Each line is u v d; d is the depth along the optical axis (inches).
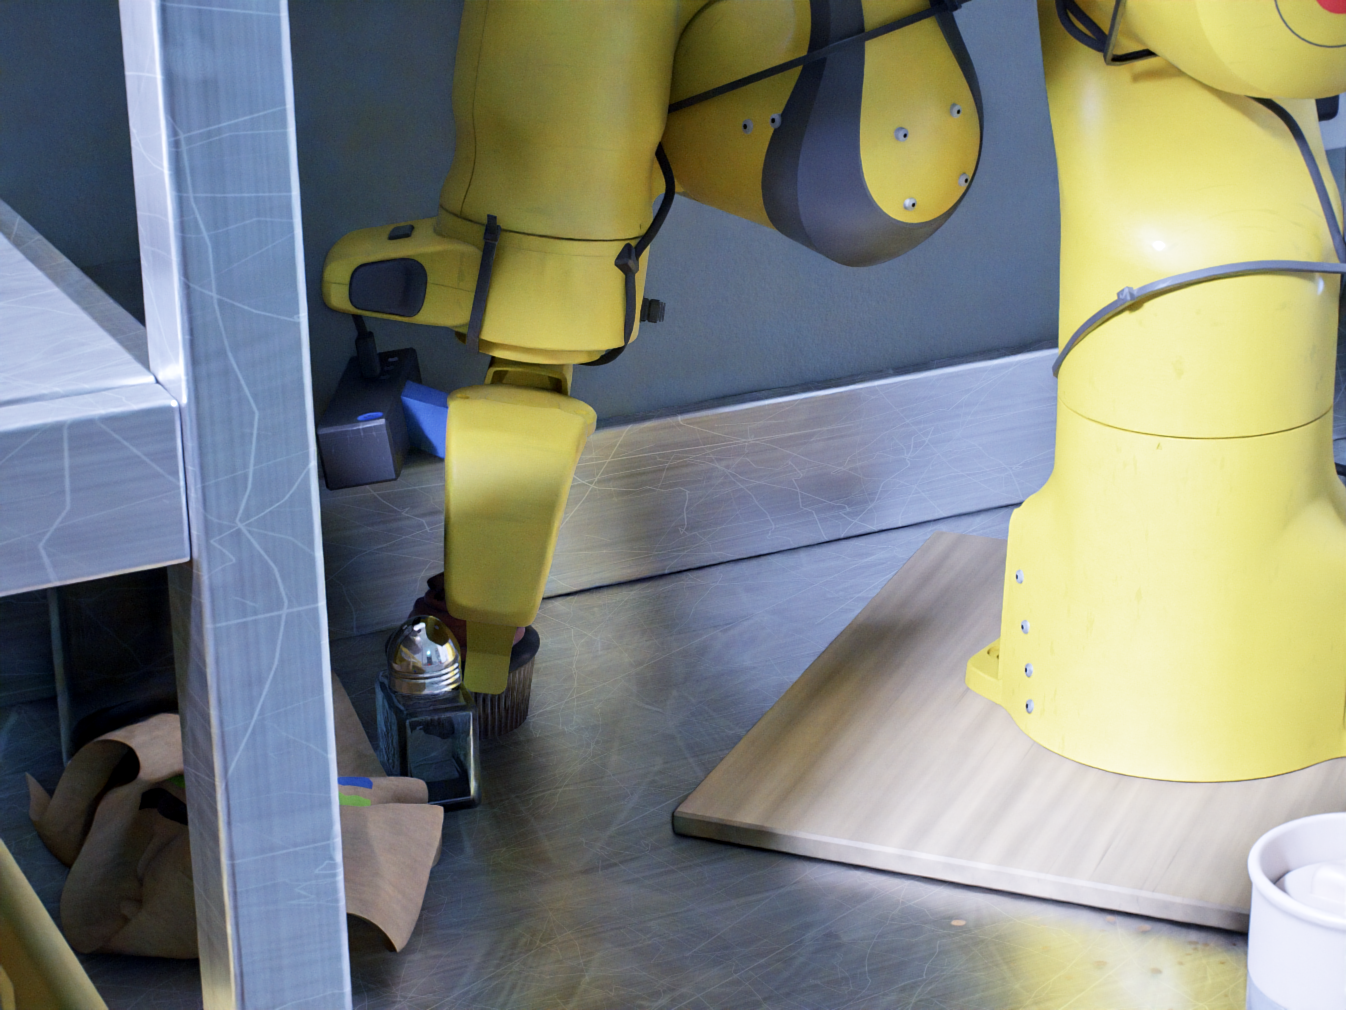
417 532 55.81
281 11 26.11
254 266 26.71
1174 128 47.72
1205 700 48.55
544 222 48.42
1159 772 48.79
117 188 52.15
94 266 50.07
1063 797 48.38
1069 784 48.80
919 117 47.80
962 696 52.01
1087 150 47.79
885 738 50.52
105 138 51.79
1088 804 48.13
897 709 51.57
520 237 48.50
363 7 53.07
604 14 47.65
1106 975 43.99
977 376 60.14
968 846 46.88
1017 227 60.42
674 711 52.69
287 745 28.32
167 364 27.18
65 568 26.99
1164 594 48.28
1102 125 47.80
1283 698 48.80
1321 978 36.99
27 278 30.43
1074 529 49.14
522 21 47.72
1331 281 47.53
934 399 59.87
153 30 25.78
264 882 28.66
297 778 28.47
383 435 48.67
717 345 58.27
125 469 26.94
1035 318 61.29
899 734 50.66
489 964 44.64
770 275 58.30
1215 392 47.09
